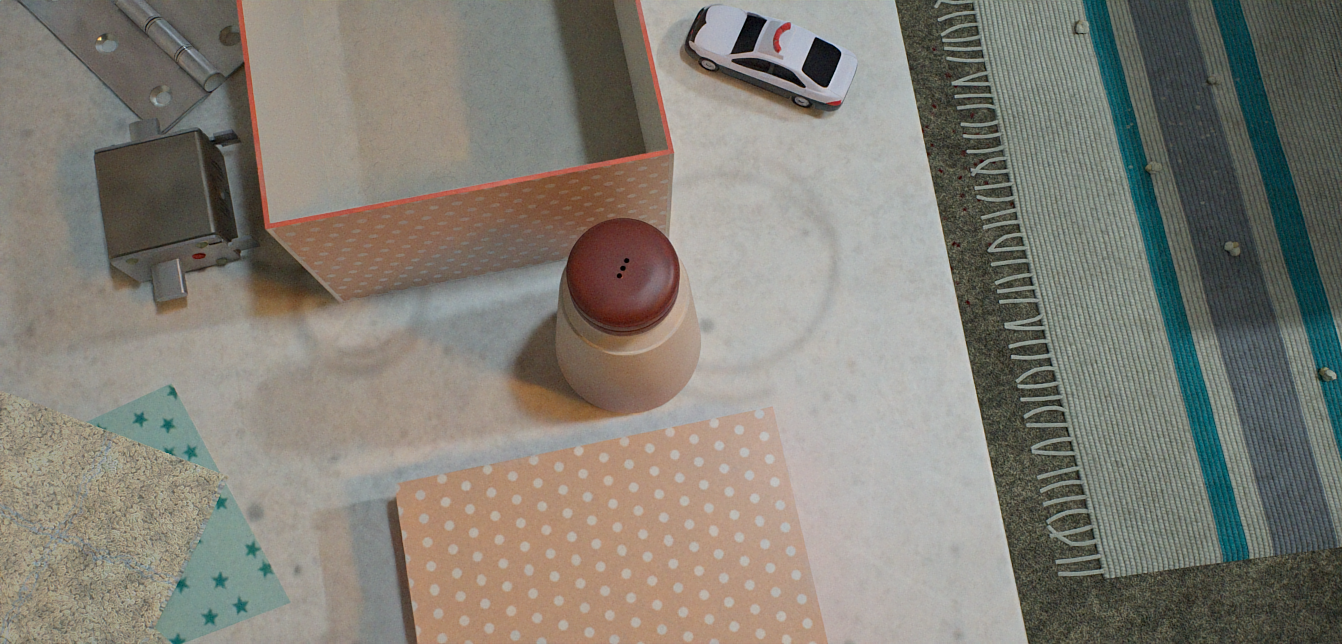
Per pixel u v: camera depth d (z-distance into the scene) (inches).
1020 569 47.26
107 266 18.95
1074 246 50.78
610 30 20.18
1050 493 48.10
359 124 19.62
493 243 17.58
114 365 18.52
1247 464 48.38
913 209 19.49
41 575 17.21
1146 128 52.33
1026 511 47.89
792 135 19.80
